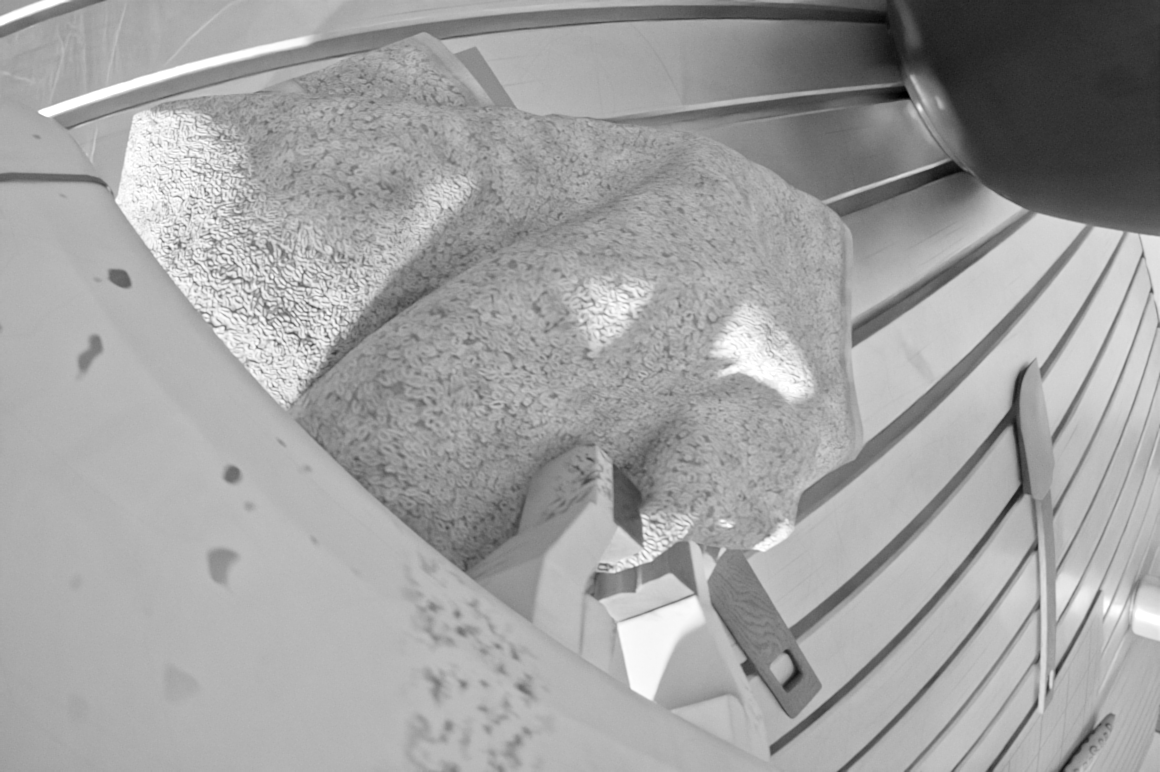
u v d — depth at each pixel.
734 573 0.119
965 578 0.151
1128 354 0.269
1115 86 0.088
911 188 0.201
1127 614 0.211
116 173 0.100
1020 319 0.197
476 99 0.118
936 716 0.133
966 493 0.159
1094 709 0.175
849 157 0.173
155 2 0.111
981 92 0.141
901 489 0.148
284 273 0.070
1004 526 0.165
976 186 0.205
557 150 0.112
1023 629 0.161
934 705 0.133
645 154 0.123
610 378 0.076
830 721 0.120
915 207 0.181
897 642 0.137
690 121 0.167
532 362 0.070
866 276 0.162
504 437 0.071
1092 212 0.128
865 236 0.166
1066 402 0.203
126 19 0.108
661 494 0.075
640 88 0.149
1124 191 0.105
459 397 0.064
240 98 0.081
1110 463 0.224
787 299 0.090
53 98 0.097
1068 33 0.095
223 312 0.065
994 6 0.118
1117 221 0.121
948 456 0.159
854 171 0.172
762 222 0.118
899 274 0.168
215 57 0.114
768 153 0.159
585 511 0.060
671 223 0.084
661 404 0.090
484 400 0.066
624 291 0.074
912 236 0.176
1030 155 0.135
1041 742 0.149
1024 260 0.210
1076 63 0.097
